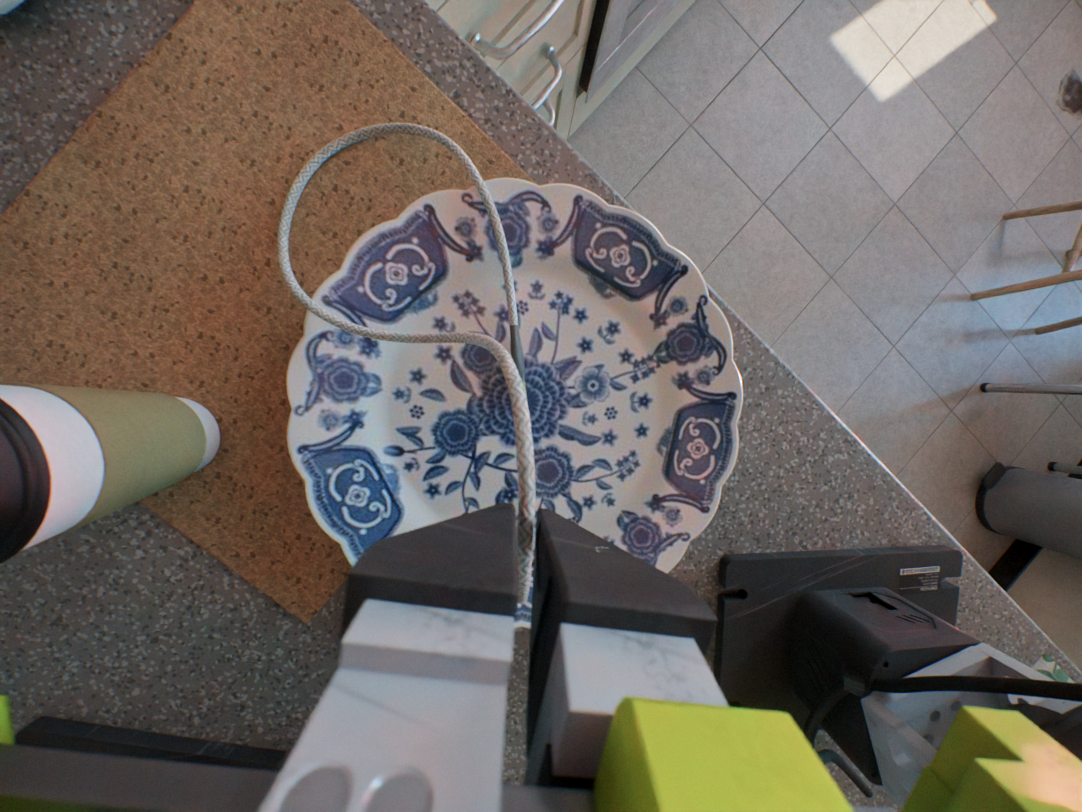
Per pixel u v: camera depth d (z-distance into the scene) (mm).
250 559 222
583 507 235
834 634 222
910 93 1198
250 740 231
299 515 223
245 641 227
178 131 202
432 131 199
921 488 1305
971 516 1335
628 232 212
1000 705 195
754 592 249
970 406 1302
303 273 214
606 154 1115
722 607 250
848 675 204
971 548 1345
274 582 224
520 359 211
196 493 216
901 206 1223
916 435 1288
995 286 1279
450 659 50
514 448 226
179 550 219
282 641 229
